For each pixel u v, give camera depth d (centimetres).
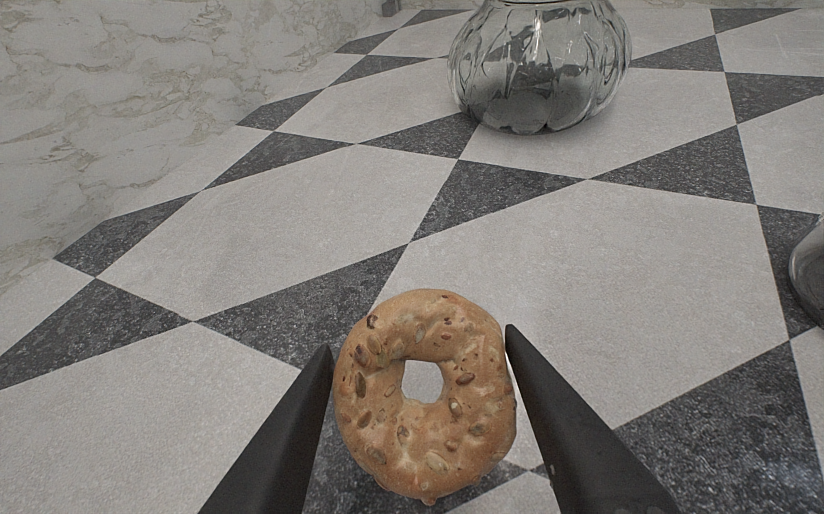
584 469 9.3
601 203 37.7
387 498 22.4
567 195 39.1
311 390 13.6
